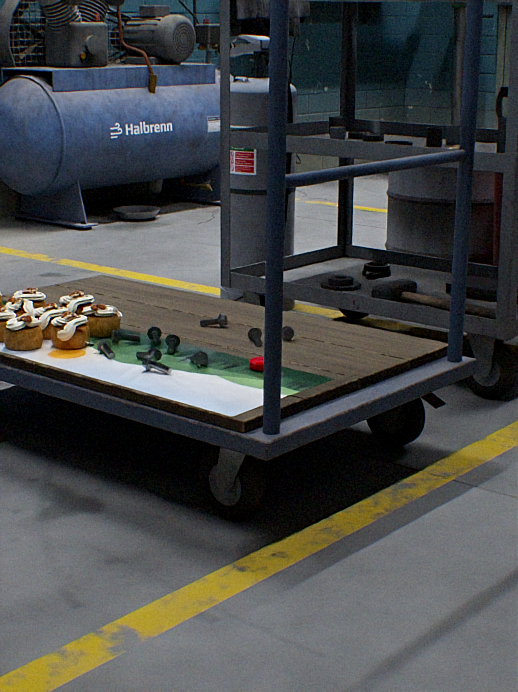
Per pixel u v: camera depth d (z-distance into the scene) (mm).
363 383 2022
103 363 2084
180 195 5337
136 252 4142
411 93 6900
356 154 2601
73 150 4434
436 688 1447
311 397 1915
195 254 4112
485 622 1608
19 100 4395
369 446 2273
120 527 1903
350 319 3232
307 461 2193
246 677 1470
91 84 4539
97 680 1460
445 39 6689
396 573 1750
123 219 4820
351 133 2999
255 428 1818
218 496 1931
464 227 2115
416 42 6812
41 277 3735
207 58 5166
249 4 2901
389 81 6792
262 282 2845
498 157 2382
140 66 4744
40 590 1690
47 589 1693
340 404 1939
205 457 1931
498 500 2019
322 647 1542
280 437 1788
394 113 6885
